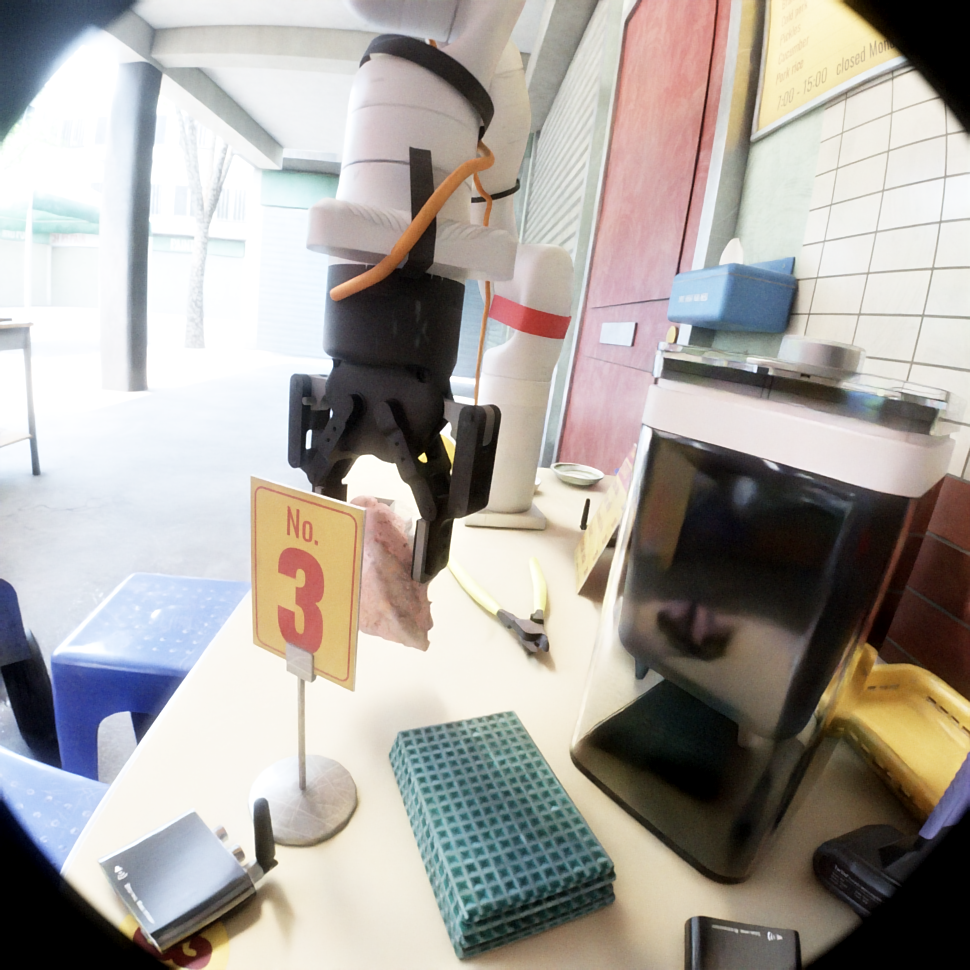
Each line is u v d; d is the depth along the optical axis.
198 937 0.170
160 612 0.791
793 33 0.692
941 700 0.354
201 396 4.832
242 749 0.273
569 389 1.909
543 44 2.665
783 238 0.740
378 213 0.199
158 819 0.220
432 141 0.231
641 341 1.229
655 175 1.211
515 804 0.241
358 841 0.231
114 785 0.231
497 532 0.636
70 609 1.433
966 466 0.419
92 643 0.688
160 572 1.733
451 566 0.512
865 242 0.567
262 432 3.808
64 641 0.675
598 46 2.050
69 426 3.274
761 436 0.201
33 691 0.876
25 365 2.214
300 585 0.214
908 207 0.497
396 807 0.254
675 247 1.059
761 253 0.800
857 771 0.305
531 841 0.222
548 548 0.610
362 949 0.182
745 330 0.792
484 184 0.536
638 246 1.298
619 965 0.186
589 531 0.578
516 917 0.193
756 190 0.822
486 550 0.580
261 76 4.882
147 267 4.549
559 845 0.221
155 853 0.188
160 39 3.757
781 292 0.696
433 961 0.182
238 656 0.349
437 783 0.248
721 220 0.883
